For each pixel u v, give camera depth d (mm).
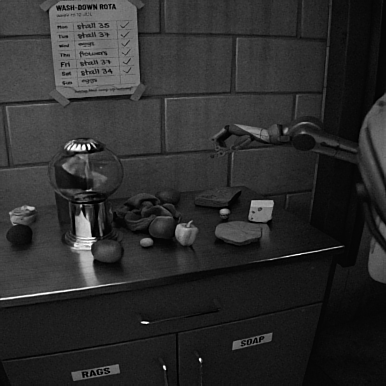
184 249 967
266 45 1246
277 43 1254
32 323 815
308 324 1082
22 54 1043
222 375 1060
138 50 1128
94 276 847
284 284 989
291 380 1171
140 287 843
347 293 1820
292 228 1078
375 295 1897
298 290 1014
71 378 906
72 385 916
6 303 763
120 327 888
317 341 1674
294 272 983
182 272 867
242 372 1081
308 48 1292
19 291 784
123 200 1268
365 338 1784
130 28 1096
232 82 1264
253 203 1110
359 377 1546
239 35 1210
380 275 417
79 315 843
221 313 963
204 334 974
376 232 271
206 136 1304
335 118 1283
